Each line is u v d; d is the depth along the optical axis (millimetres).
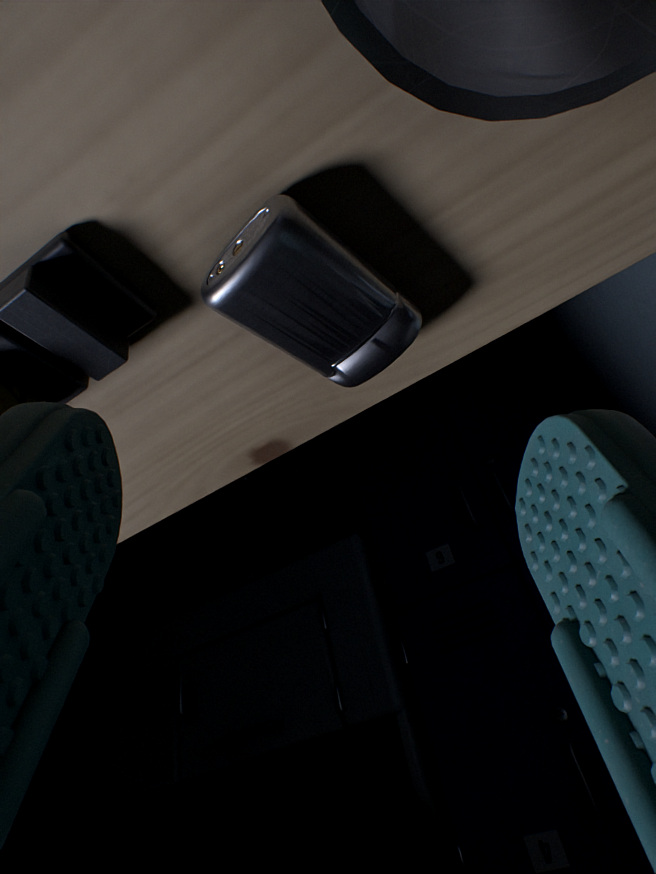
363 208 140
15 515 52
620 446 65
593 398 1186
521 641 1025
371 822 1657
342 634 1195
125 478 212
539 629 1018
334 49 110
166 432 195
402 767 1684
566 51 103
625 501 56
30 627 59
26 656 57
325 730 1114
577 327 985
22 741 54
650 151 143
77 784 1395
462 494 1196
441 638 1108
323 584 1284
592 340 928
